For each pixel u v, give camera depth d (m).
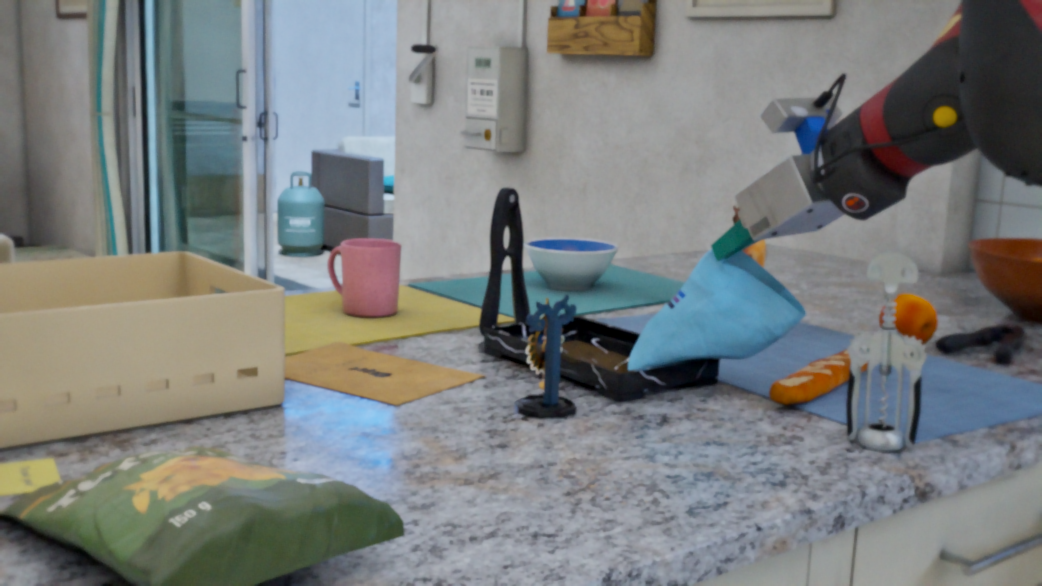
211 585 0.704
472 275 1.952
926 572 1.160
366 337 1.470
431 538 0.862
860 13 2.342
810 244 2.491
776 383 1.224
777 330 1.258
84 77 5.876
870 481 1.019
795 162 1.119
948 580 1.190
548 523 0.899
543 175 3.158
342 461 1.021
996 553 1.166
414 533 0.870
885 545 1.104
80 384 1.045
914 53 2.146
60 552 0.815
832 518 0.970
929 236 2.157
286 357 1.358
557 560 0.832
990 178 2.151
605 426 1.149
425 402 1.208
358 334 1.485
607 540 0.870
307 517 0.748
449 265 3.543
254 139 4.594
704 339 1.261
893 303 1.087
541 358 1.183
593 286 1.875
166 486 0.763
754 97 2.571
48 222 6.553
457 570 0.809
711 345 1.264
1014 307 1.743
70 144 6.138
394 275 1.585
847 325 1.663
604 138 2.958
